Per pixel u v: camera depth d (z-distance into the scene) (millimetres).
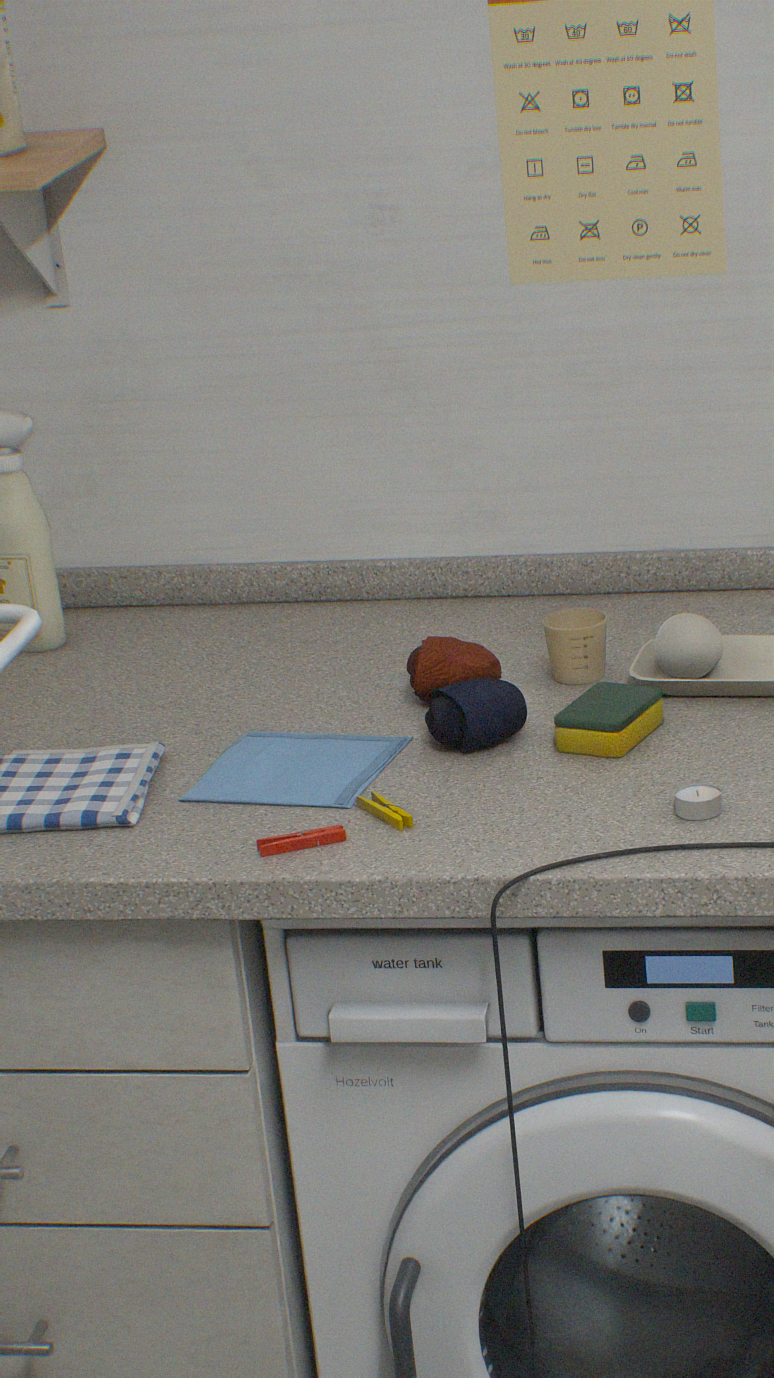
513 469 2834
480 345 2789
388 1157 2410
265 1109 2418
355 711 2604
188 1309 2483
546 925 2296
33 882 2308
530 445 2821
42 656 2823
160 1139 2418
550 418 2807
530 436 2818
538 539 2859
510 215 2732
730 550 2817
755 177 2680
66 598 2953
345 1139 2410
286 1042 2385
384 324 2797
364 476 2864
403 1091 2382
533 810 2351
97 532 2937
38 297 2846
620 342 2765
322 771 2463
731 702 2542
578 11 2646
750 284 2721
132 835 2376
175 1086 2394
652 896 2219
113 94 2752
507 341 2783
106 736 2599
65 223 2811
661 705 2499
